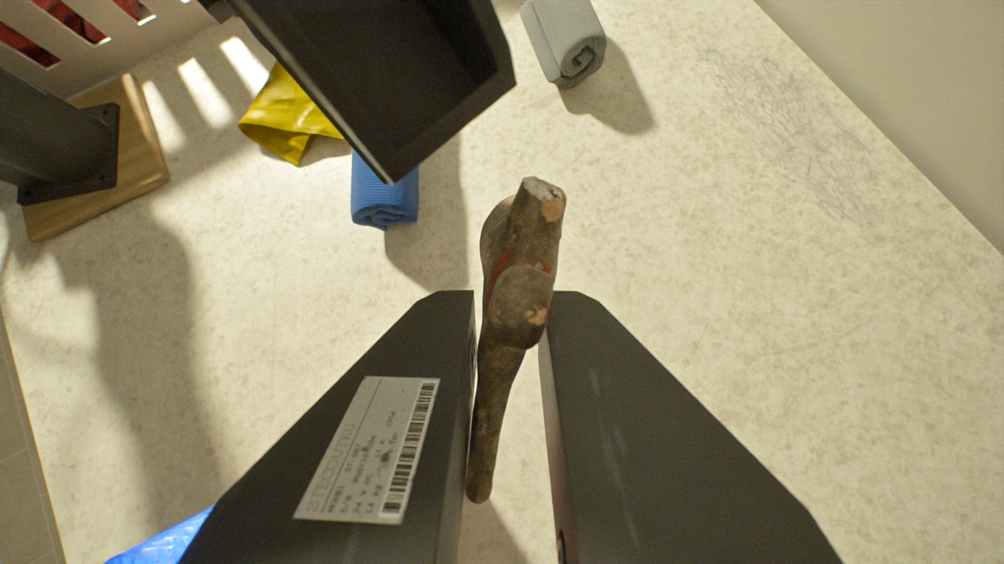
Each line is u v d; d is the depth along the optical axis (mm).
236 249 333
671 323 299
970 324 287
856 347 288
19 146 295
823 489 268
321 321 315
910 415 276
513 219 84
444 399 71
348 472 58
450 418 67
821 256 305
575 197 327
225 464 293
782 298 299
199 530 52
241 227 338
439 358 80
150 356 316
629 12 367
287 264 328
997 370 279
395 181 55
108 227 345
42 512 1052
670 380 75
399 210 282
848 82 337
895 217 309
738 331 295
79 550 285
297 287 323
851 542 260
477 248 322
